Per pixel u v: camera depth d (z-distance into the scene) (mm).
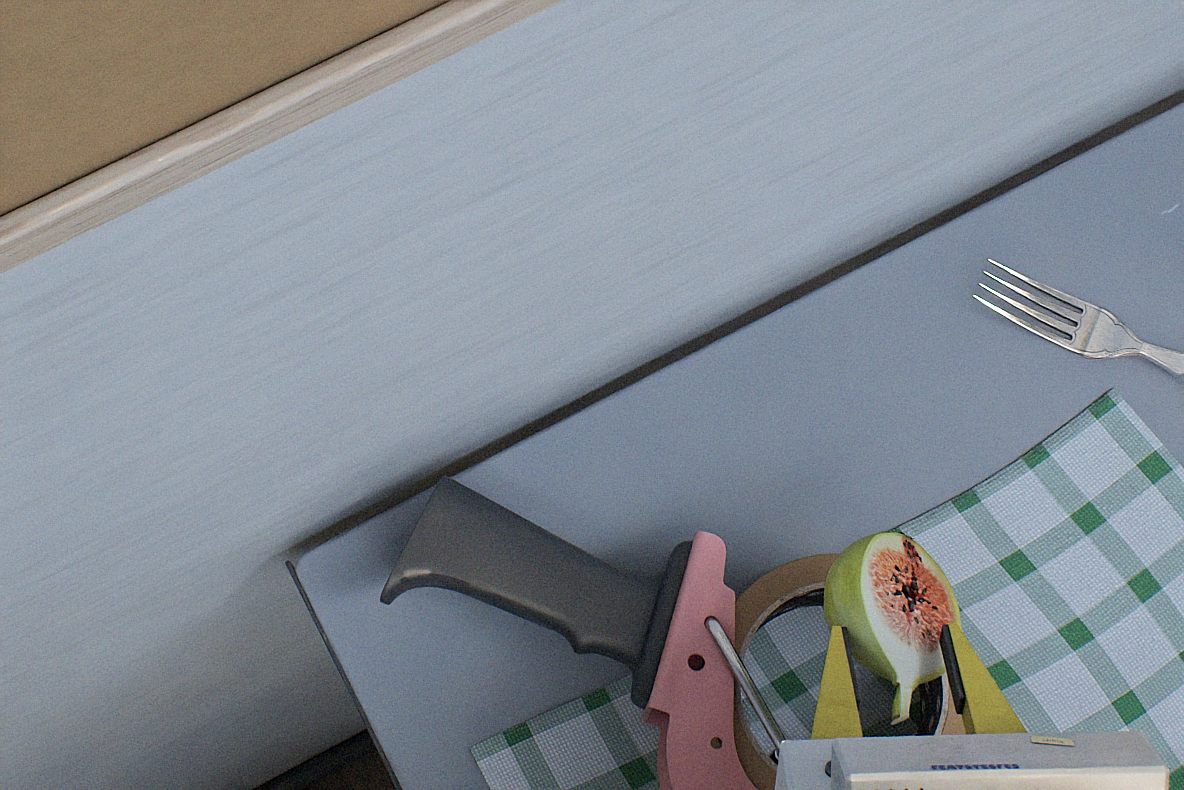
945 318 962
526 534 889
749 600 870
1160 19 879
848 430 948
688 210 793
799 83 724
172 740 1224
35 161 470
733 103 709
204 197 565
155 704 1113
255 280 638
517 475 943
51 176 480
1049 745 660
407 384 816
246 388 725
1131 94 971
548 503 939
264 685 1214
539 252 750
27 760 1080
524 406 935
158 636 982
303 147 568
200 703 1169
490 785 905
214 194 567
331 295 683
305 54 488
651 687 865
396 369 791
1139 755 655
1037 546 933
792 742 727
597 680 919
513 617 926
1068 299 961
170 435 730
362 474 903
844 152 826
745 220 843
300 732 1423
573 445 946
